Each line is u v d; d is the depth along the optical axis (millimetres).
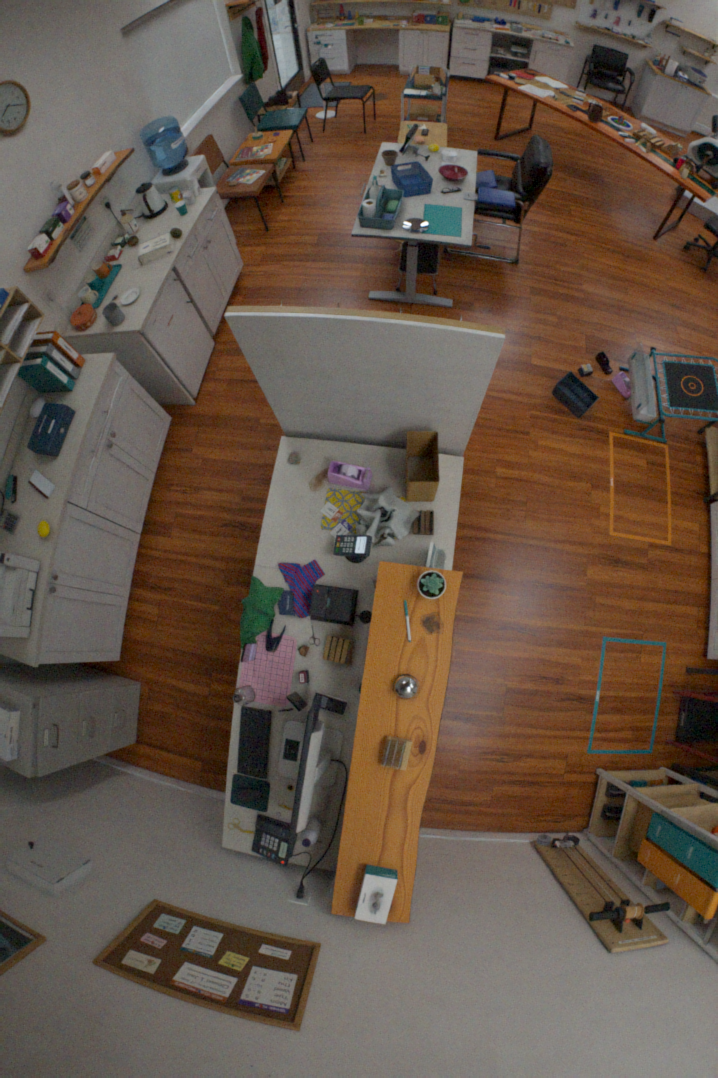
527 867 1913
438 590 1491
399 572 1564
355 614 1871
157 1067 473
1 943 635
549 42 2921
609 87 3348
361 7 2979
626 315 3006
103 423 2035
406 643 1520
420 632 1527
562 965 1083
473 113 3600
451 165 2338
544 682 2527
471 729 2482
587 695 2509
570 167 3398
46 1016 478
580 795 2393
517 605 2610
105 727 2073
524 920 1410
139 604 2613
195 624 2592
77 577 1996
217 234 2467
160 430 2635
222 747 2458
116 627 2413
